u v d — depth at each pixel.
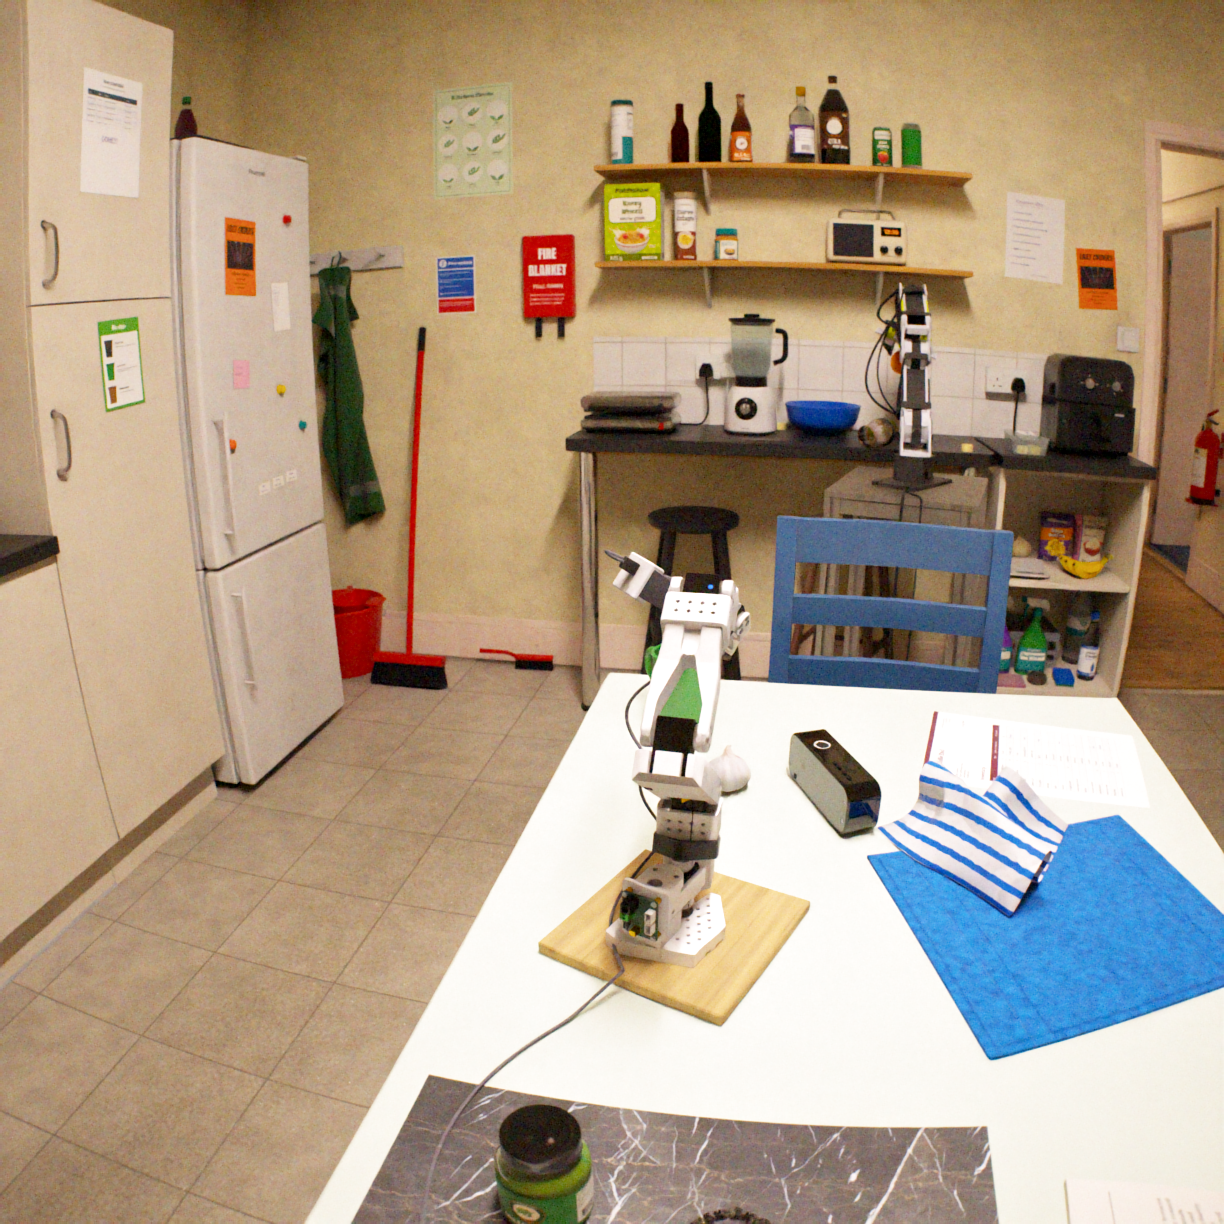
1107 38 2.332
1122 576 2.589
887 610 1.505
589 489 2.781
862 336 2.852
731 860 0.892
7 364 1.578
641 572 0.805
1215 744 2.542
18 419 1.610
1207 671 3.140
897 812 0.967
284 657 2.562
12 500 1.674
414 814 2.367
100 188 1.662
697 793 0.685
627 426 2.781
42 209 1.503
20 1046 1.374
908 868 0.854
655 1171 0.518
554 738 2.815
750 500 3.099
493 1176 0.513
